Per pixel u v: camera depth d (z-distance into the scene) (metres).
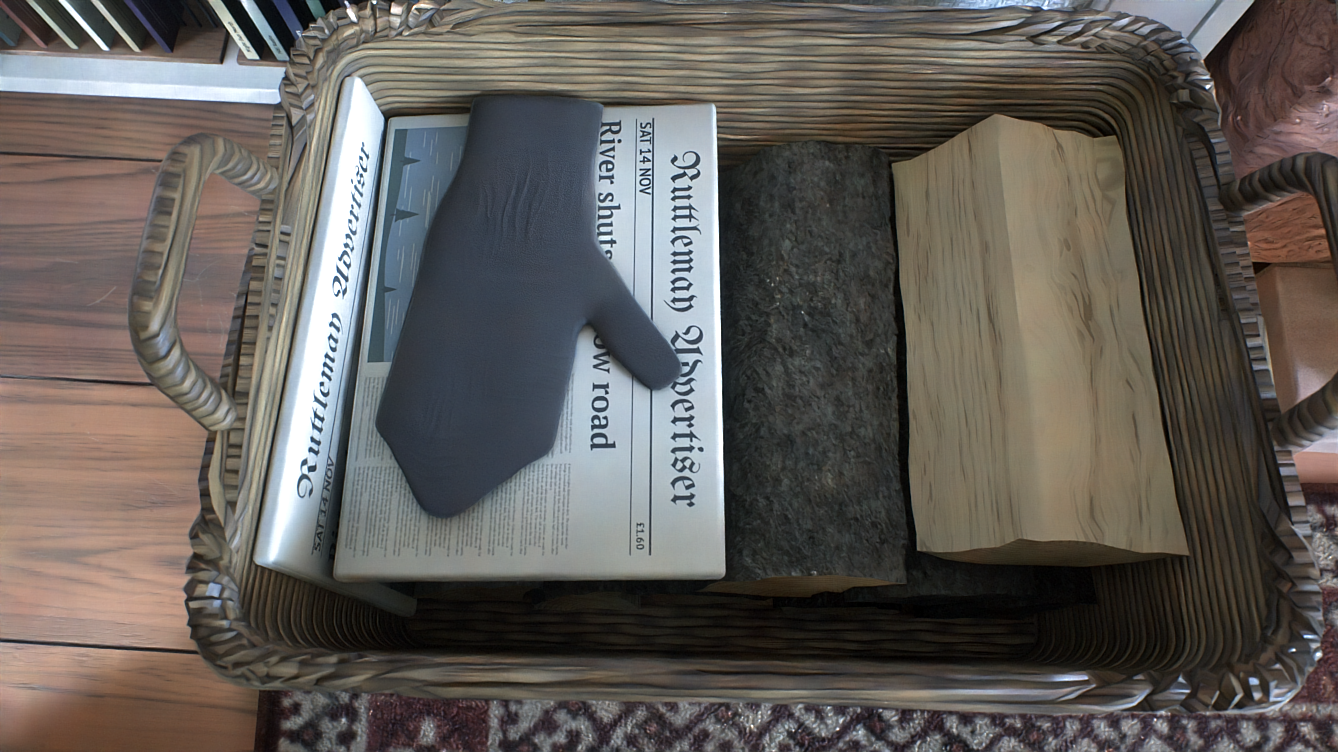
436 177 0.533
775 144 0.581
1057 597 0.541
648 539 0.453
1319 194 0.389
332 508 0.479
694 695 0.373
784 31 0.492
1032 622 0.608
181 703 0.621
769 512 0.493
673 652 0.599
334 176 0.493
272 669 0.375
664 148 0.528
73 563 0.650
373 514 0.468
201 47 0.682
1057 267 0.500
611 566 0.450
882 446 0.499
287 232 0.456
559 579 0.453
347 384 0.498
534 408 0.473
